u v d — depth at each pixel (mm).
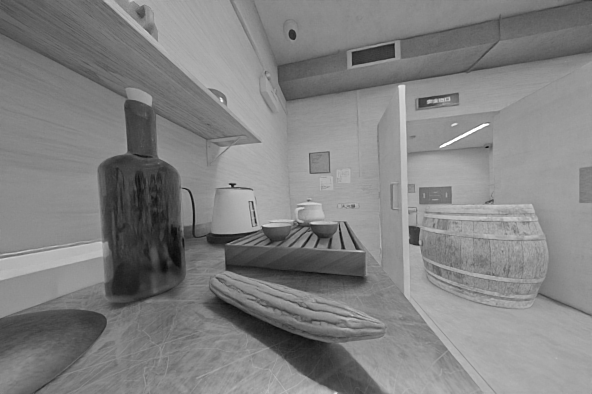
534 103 1175
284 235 295
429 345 113
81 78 299
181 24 513
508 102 1398
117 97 350
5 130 227
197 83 327
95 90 317
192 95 358
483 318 955
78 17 208
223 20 729
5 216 225
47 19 209
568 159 1022
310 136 1760
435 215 1296
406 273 1104
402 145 1085
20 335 105
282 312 123
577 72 974
